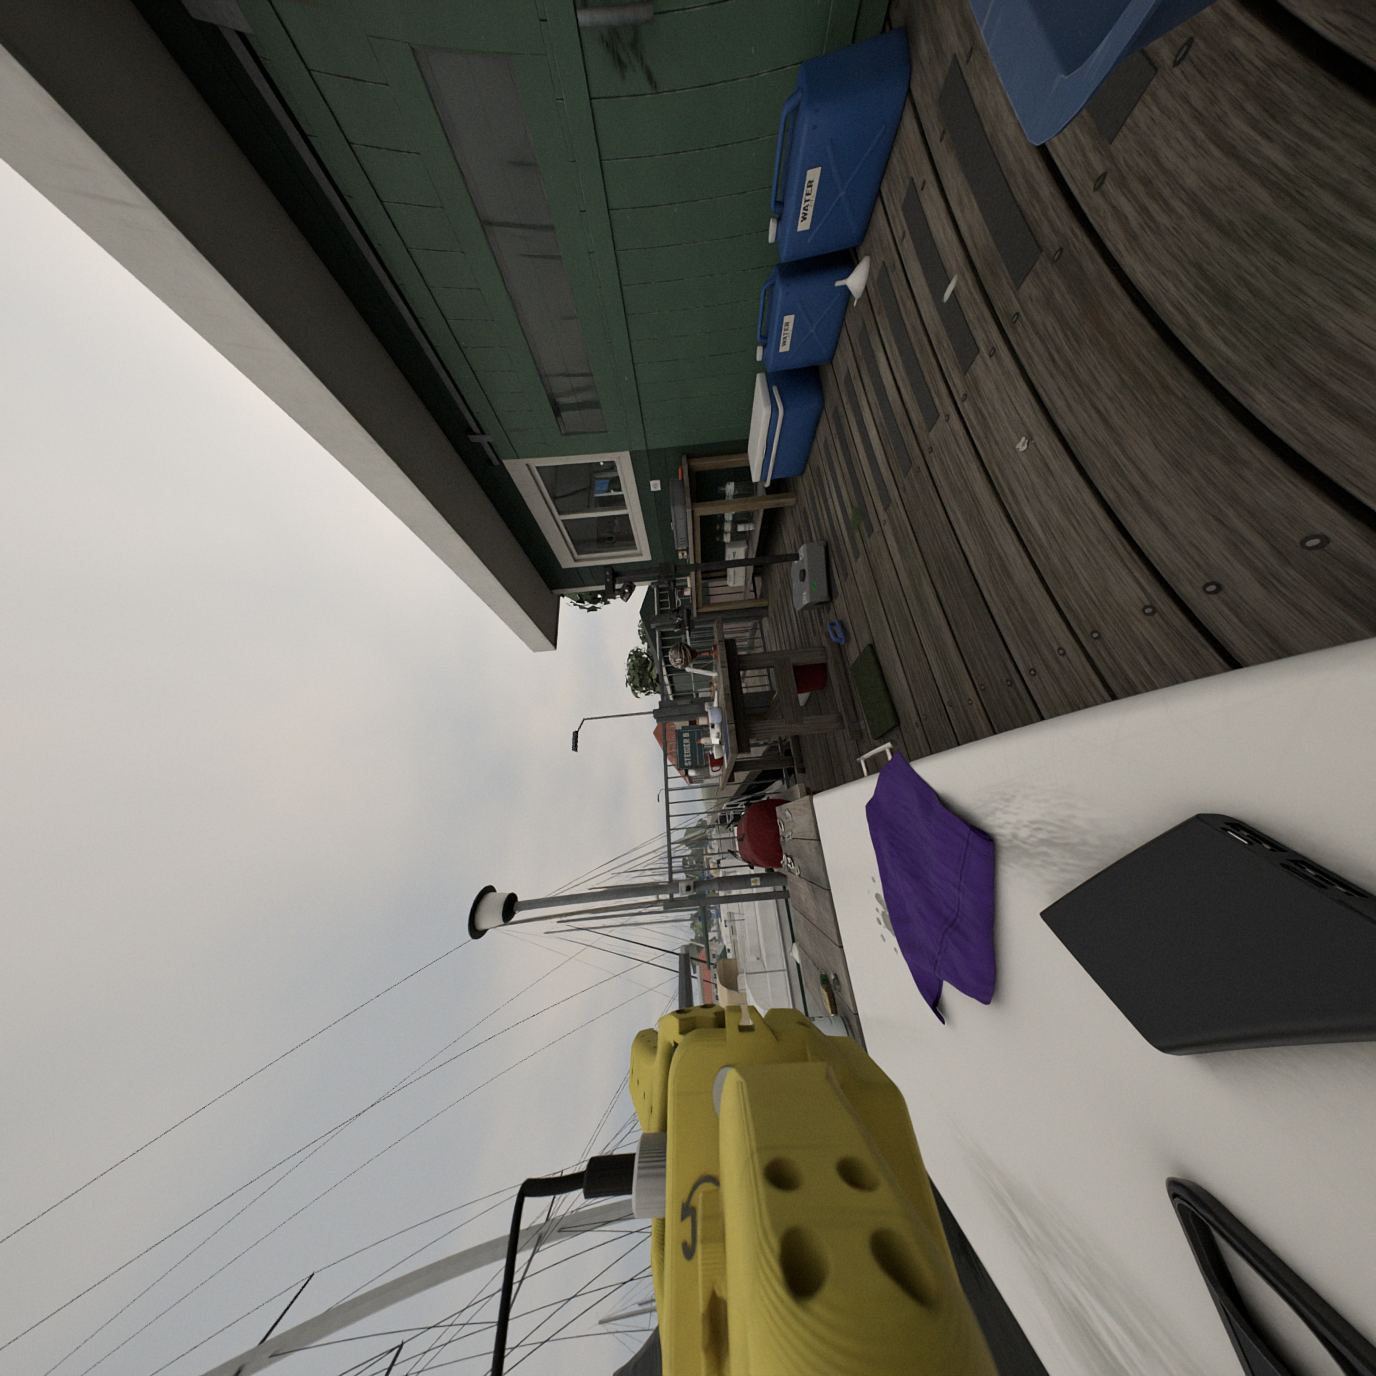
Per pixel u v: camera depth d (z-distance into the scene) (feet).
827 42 4.979
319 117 5.238
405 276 6.110
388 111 5.176
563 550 11.294
